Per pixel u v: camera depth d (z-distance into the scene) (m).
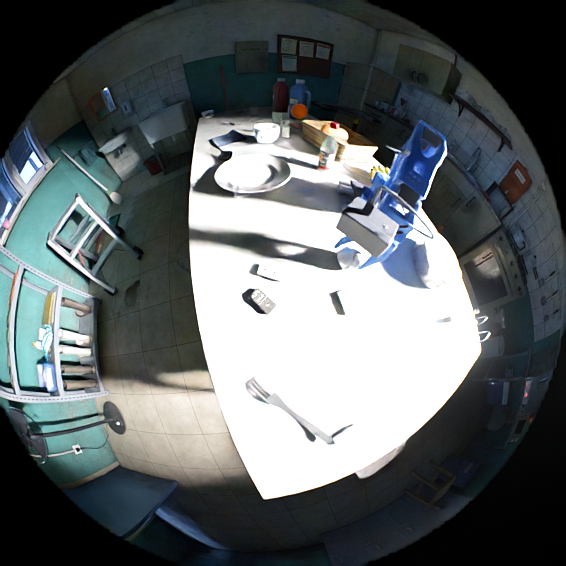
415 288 0.302
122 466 0.435
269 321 0.281
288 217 0.362
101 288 1.078
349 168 0.462
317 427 0.206
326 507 0.417
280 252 0.329
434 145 0.108
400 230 0.191
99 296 1.048
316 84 1.207
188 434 0.716
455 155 0.688
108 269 1.150
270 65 0.883
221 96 1.223
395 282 0.307
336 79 1.085
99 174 1.157
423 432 0.616
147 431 0.676
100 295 1.052
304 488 0.151
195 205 0.383
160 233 1.274
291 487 0.154
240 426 0.212
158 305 1.039
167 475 0.521
